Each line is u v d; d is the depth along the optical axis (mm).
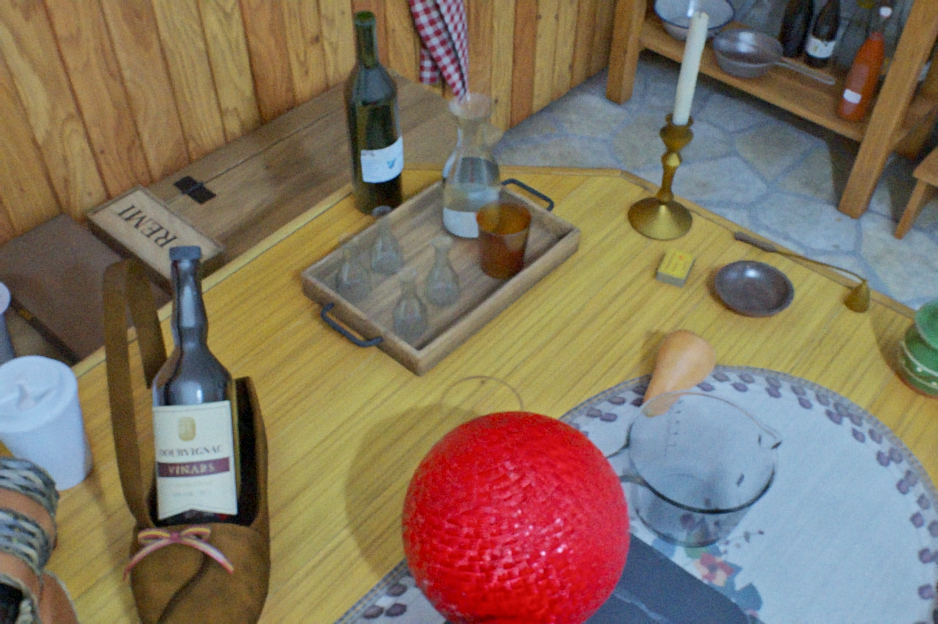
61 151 1742
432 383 1174
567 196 1425
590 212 1400
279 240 1355
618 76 2864
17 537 881
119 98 1778
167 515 921
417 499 863
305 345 1216
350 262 1309
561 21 2750
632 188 1439
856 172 2481
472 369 1190
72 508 1048
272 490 1066
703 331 1238
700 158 2744
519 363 1197
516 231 1356
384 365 1194
